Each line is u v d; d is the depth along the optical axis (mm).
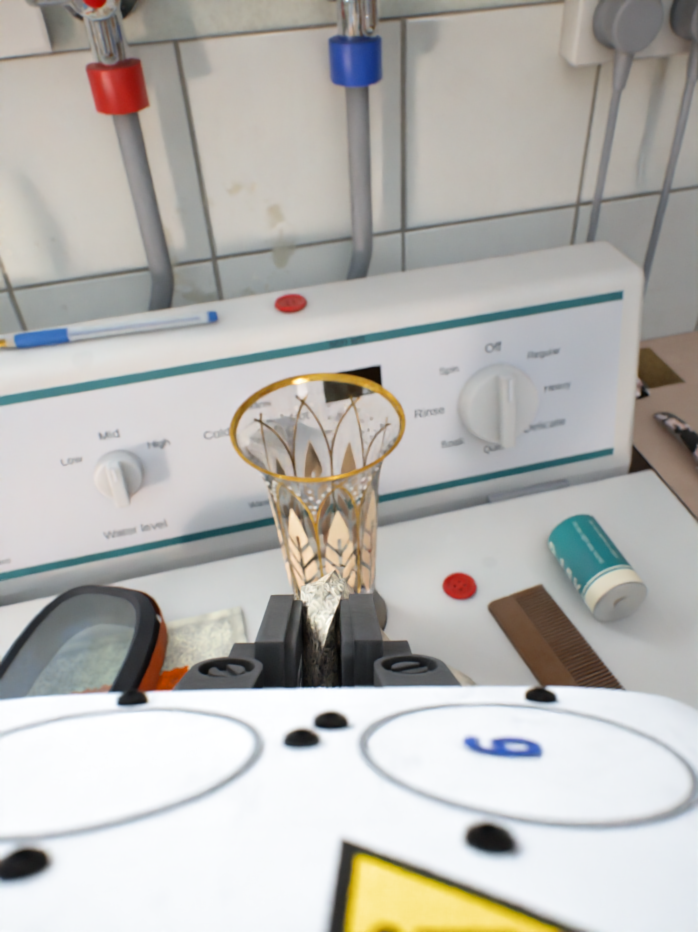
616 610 449
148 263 541
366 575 418
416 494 556
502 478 569
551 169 607
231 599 481
